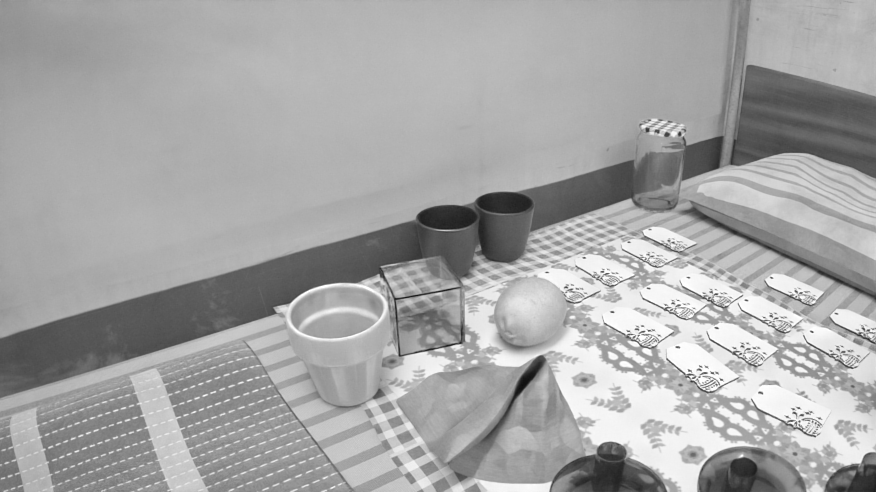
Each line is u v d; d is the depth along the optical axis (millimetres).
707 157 1406
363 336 530
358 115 796
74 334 609
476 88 910
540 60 974
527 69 962
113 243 620
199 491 437
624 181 1220
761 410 576
